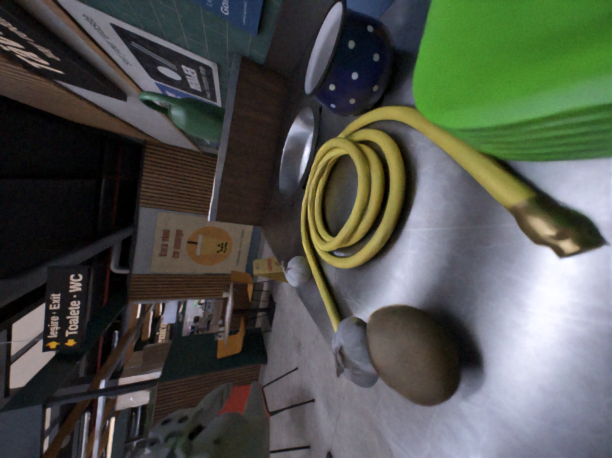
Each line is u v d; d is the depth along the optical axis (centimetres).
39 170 351.1
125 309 645.7
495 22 8.0
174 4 49.1
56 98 168.1
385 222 16.8
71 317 246.8
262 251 463.2
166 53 70.4
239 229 431.2
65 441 254.5
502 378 9.9
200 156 375.4
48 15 64.8
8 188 276.9
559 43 6.2
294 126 55.6
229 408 179.4
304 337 208.0
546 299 9.0
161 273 385.1
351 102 20.9
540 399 8.7
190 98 71.0
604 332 7.5
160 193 360.0
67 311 244.1
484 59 7.7
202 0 45.0
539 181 9.7
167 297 397.0
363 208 19.2
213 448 9.3
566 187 8.9
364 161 20.0
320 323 26.3
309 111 47.8
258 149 70.6
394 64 19.7
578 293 8.2
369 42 17.6
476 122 7.3
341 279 23.5
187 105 65.3
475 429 10.5
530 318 9.3
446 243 13.3
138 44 68.5
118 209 634.5
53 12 62.8
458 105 7.8
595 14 6.0
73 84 115.2
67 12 60.3
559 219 8.0
